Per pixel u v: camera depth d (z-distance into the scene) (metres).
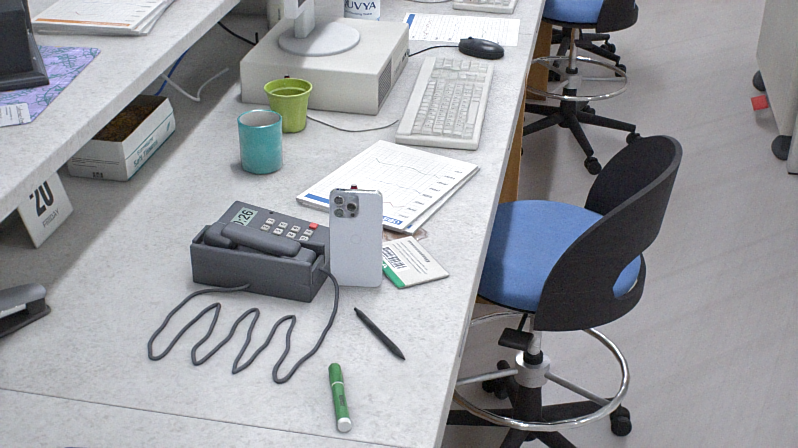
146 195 1.817
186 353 1.420
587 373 2.710
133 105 2.046
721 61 4.771
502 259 2.043
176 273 1.597
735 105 4.315
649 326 2.902
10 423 1.285
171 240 1.684
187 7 1.936
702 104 4.316
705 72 4.643
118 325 1.474
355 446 1.263
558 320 1.981
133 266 1.613
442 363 1.411
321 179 1.883
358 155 1.945
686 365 2.747
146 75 1.661
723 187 3.656
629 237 1.911
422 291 1.566
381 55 2.183
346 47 2.199
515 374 2.295
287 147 1.998
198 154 1.964
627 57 4.789
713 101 4.347
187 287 1.564
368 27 2.339
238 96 2.215
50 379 1.364
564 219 2.189
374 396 1.347
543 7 3.237
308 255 1.534
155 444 1.258
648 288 3.073
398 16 2.703
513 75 2.350
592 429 2.517
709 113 4.234
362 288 1.570
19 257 1.629
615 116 4.187
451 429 2.509
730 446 2.469
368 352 1.430
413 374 1.389
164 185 1.852
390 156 1.943
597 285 1.948
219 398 1.337
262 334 1.462
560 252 2.071
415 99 2.154
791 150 3.716
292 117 2.034
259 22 2.643
